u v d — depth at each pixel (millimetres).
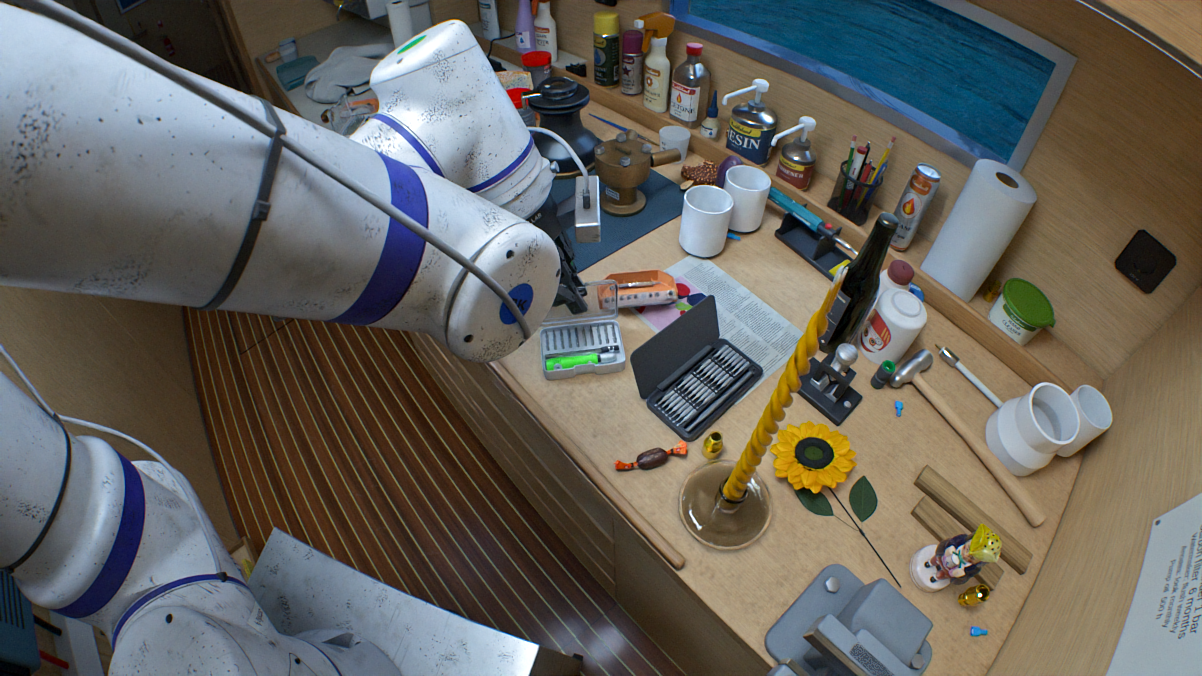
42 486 189
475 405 1123
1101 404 533
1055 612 388
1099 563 371
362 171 204
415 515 1418
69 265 102
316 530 1362
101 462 260
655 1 1002
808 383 641
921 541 522
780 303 741
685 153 986
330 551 1326
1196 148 376
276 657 301
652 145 1002
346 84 1141
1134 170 476
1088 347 674
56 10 58
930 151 752
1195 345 402
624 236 818
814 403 627
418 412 1633
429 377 1718
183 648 236
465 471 1513
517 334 336
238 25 1454
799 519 544
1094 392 539
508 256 288
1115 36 397
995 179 597
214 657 238
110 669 211
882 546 521
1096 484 489
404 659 485
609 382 652
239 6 1402
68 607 202
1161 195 455
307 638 430
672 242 816
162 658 228
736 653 580
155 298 145
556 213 515
